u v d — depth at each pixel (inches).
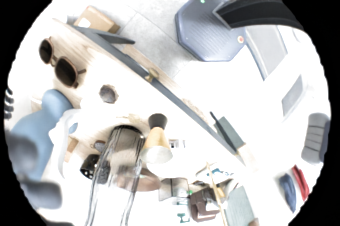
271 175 41.91
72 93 6.57
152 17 25.39
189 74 36.57
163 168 9.39
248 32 26.44
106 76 6.22
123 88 6.77
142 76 9.52
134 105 7.51
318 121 2.01
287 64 31.01
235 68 35.09
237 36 20.94
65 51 4.76
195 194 18.10
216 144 10.28
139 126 8.55
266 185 40.81
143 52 31.75
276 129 53.87
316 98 25.50
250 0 6.79
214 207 15.99
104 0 19.07
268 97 42.14
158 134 6.14
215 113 46.16
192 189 17.38
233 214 23.63
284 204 21.65
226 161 12.46
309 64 22.73
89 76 6.07
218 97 41.87
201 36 21.68
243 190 46.70
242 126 51.71
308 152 2.59
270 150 51.45
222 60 25.11
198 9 17.68
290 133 42.98
